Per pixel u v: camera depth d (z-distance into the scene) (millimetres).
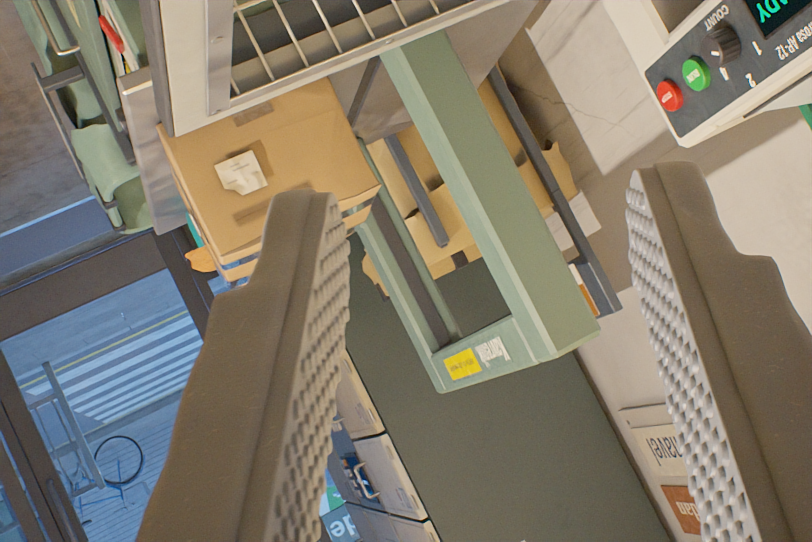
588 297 1841
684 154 1582
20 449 4425
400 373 2224
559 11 1744
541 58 1878
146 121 1069
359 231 1579
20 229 3818
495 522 2196
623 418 2229
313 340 147
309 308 148
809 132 1298
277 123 1105
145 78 979
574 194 1838
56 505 4361
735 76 852
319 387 152
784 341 129
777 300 137
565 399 2284
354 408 2344
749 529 109
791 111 1312
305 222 168
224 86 833
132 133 1092
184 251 4741
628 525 2252
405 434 2198
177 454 124
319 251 161
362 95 1381
